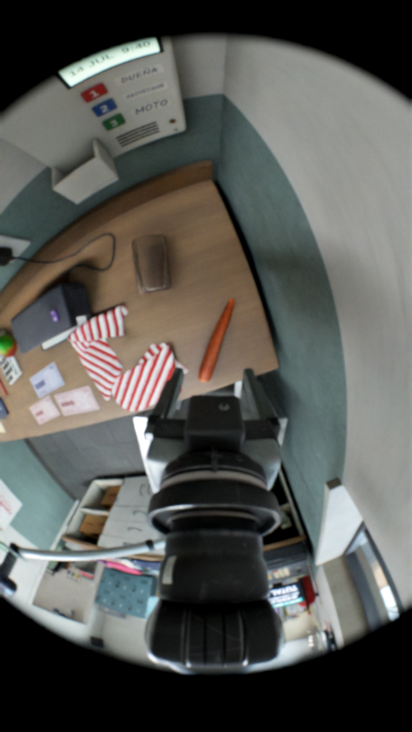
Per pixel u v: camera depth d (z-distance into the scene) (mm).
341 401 203
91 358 401
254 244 328
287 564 539
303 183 115
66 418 451
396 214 54
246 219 303
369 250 90
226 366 409
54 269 346
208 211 326
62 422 456
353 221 90
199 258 352
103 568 1379
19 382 425
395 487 98
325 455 299
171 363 391
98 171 126
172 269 357
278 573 533
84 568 1402
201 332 390
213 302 375
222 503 62
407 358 86
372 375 132
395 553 61
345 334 160
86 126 70
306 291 212
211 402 117
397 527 77
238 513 68
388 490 109
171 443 110
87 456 1621
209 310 379
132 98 57
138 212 322
